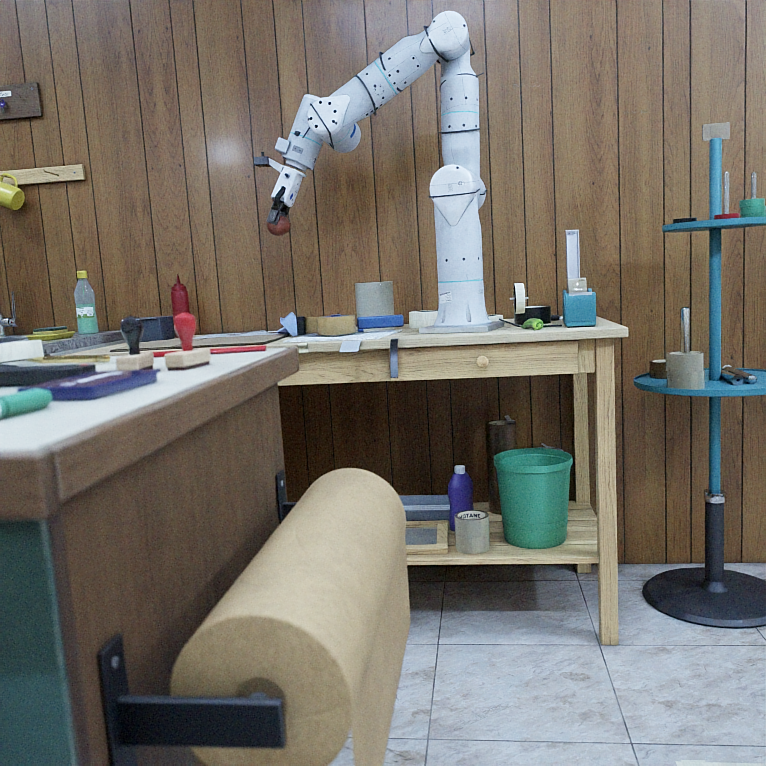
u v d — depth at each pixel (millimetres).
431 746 1633
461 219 1998
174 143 2538
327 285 2544
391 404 2577
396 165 2457
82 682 506
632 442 2495
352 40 2417
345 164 2477
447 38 1942
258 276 2569
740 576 2348
